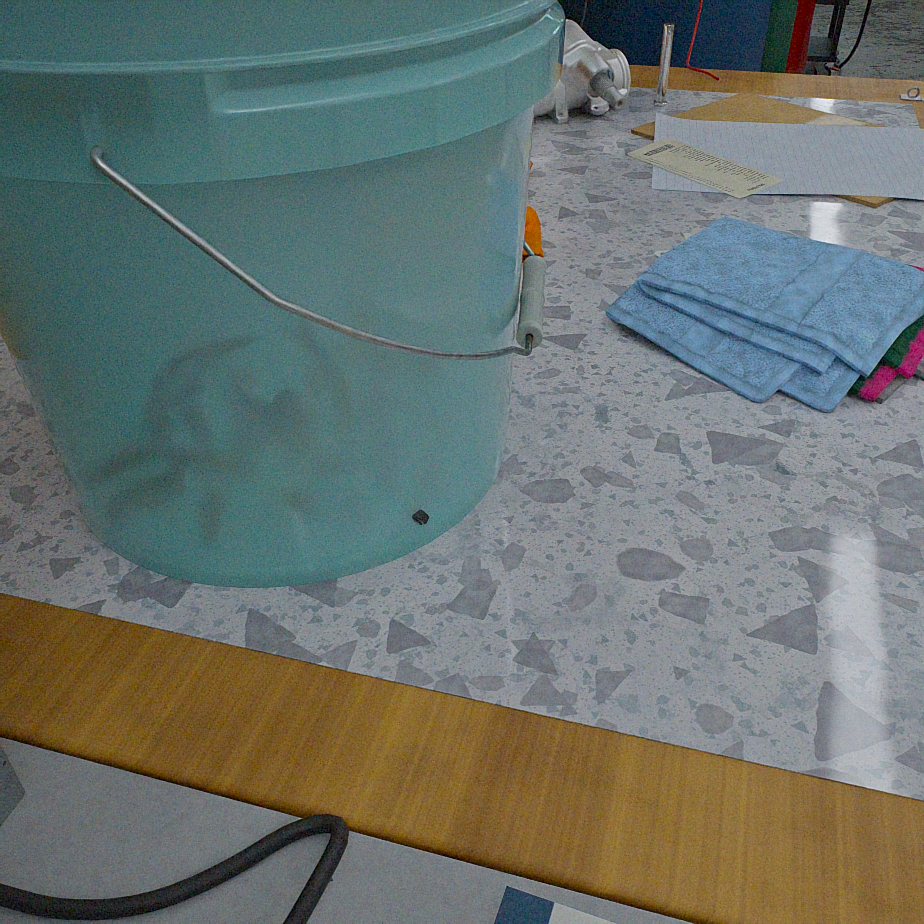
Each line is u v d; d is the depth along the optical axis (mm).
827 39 4494
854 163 919
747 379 596
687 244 675
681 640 430
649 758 380
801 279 623
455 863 346
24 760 385
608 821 358
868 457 540
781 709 398
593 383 610
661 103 1094
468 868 344
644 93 1141
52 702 409
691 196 868
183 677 419
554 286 724
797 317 600
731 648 426
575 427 570
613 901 339
